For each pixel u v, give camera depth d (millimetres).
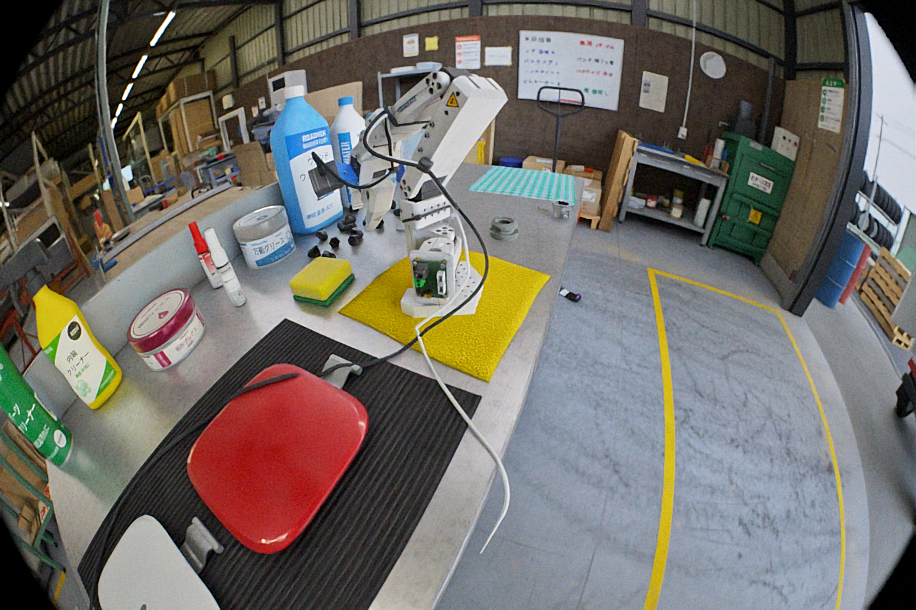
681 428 1030
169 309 266
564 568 683
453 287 299
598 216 2545
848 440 643
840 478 518
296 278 348
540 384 1271
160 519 125
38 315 97
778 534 519
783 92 1338
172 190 4249
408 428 226
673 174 2616
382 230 521
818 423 828
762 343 1371
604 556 693
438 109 215
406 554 152
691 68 1813
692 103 2053
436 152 245
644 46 1921
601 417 1122
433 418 233
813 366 1142
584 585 627
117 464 146
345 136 516
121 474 140
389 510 173
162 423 200
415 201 315
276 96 3523
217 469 162
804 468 684
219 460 168
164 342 244
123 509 114
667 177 2670
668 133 2384
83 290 2108
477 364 277
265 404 214
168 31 2116
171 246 339
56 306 125
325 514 167
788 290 1663
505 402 247
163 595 67
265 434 192
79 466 117
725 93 1782
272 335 306
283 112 397
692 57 1729
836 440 692
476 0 2227
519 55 2513
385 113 248
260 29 3187
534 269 412
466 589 651
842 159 748
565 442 1048
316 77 3482
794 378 1109
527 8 2209
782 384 1099
